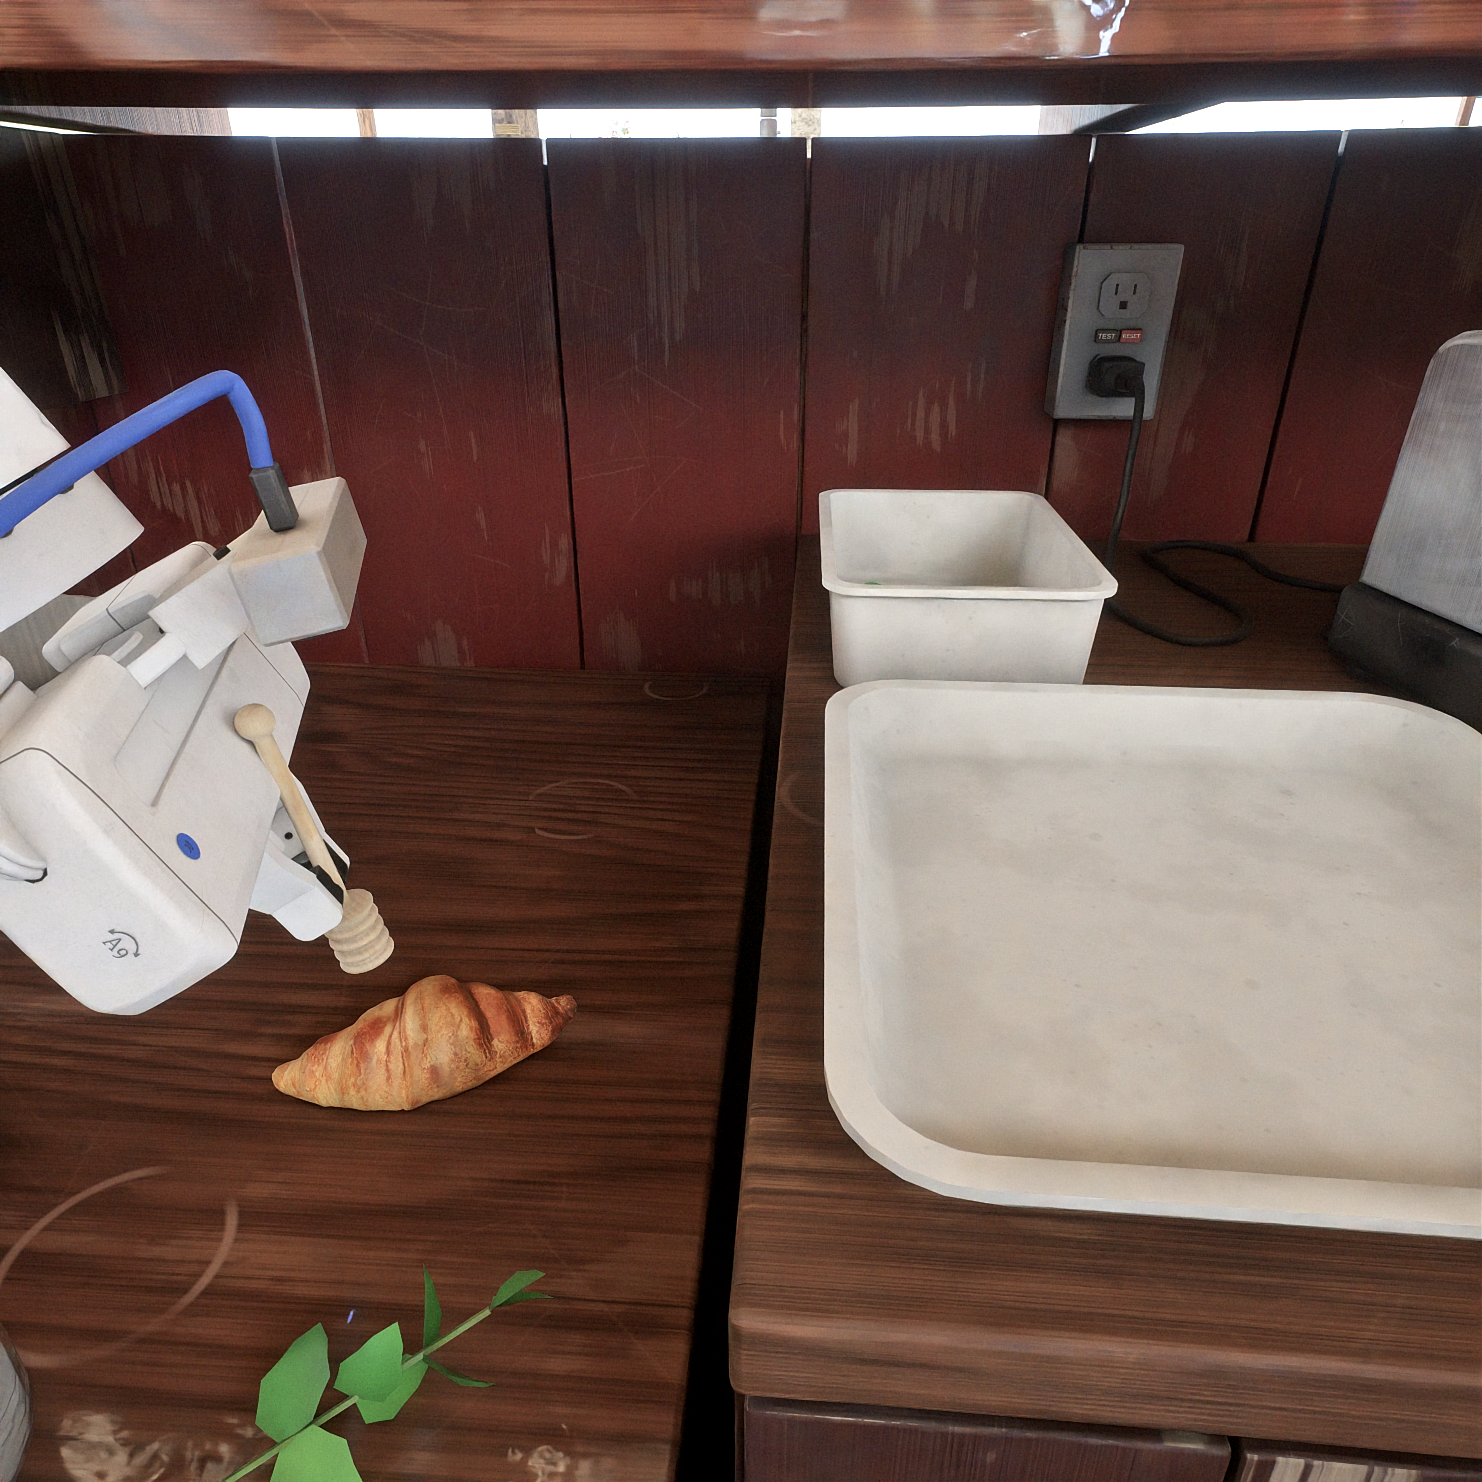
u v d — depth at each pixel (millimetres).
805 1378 252
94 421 889
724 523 883
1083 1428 257
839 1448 263
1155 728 493
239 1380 363
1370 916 382
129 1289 394
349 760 778
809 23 379
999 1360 244
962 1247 263
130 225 814
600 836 681
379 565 924
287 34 393
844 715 472
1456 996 343
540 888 628
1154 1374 241
